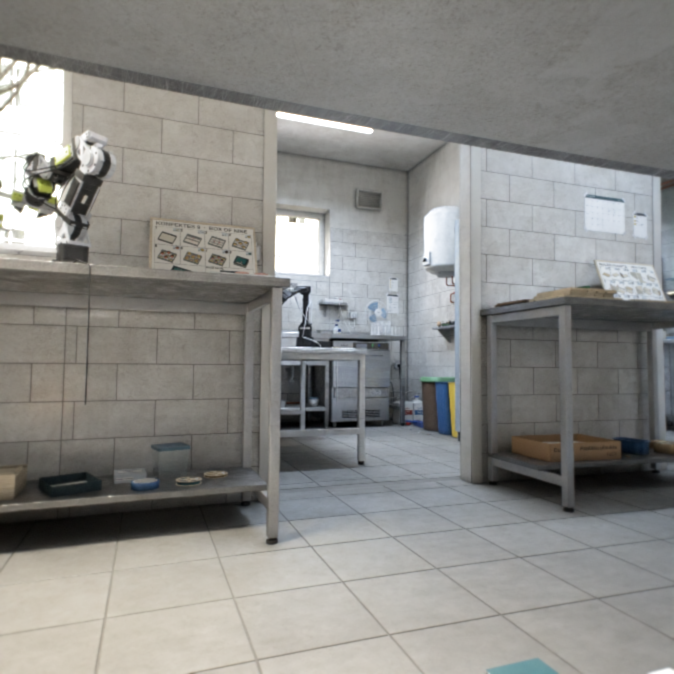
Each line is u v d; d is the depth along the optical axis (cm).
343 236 576.7
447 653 111.7
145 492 181.1
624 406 308.5
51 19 39.9
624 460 254.1
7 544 177.2
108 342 214.5
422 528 195.2
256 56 43.9
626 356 310.9
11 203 186.3
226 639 116.4
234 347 231.9
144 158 222.8
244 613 128.2
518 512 218.5
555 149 62.1
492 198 283.5
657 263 321.9
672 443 281.3
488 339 272.8
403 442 411.0
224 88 49.0
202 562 160.6
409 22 39.5
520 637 118.8
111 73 47.2
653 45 42.4
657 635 121.4
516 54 43.4
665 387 511.2
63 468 207.0
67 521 202.0
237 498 229.4
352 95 49.9
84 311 212.1
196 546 174.4
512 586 145.6
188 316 225.8
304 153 559.6
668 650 115.3
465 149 284.4
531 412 285.7
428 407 486.1
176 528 193.3
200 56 44.0
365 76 46.7
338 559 163.5
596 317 280.3
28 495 177.4
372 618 126.2
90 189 167.8
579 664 108.8
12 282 176.4
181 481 191.3
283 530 191.3
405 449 377.0
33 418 204.3
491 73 46.2
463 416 278.9
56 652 111.8
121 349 216.1
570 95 49.9
